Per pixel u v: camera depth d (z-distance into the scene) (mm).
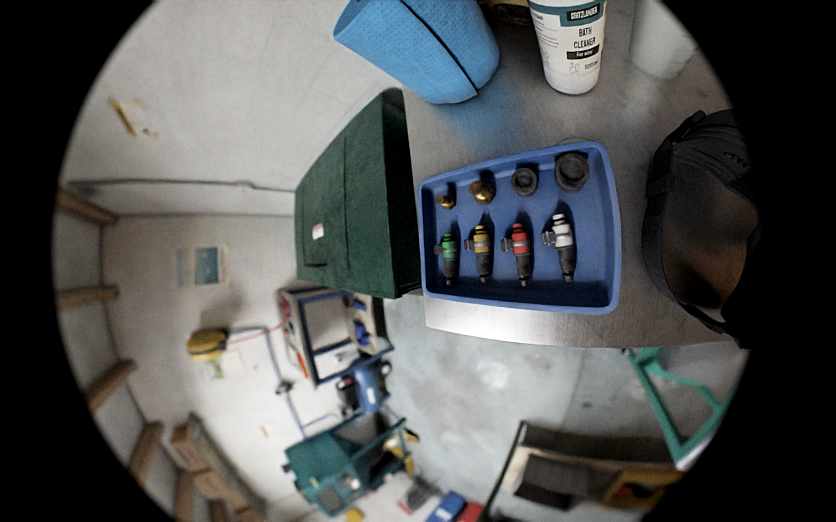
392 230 366
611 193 104
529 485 467
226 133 376
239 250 1181
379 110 368
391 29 107
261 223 1340
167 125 203
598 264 132
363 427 1826
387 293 370
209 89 201
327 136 577
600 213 127
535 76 147
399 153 409
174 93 142
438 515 828
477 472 999
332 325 1796
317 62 266
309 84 326
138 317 442
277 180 830
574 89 113
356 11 93
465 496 1033
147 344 455
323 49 235
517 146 186
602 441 412
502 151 201
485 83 194
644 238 91
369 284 413
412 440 1529
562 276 161
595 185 127
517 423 857
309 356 1103
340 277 514
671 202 68
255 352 1161
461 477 1113
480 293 225
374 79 356
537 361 837
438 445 1349
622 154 101
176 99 160
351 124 459
